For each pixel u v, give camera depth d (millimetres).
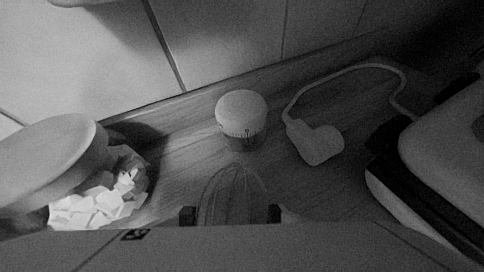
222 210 165
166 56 172
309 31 235
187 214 114
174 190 182
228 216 161
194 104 220
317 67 285
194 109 225
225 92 230
